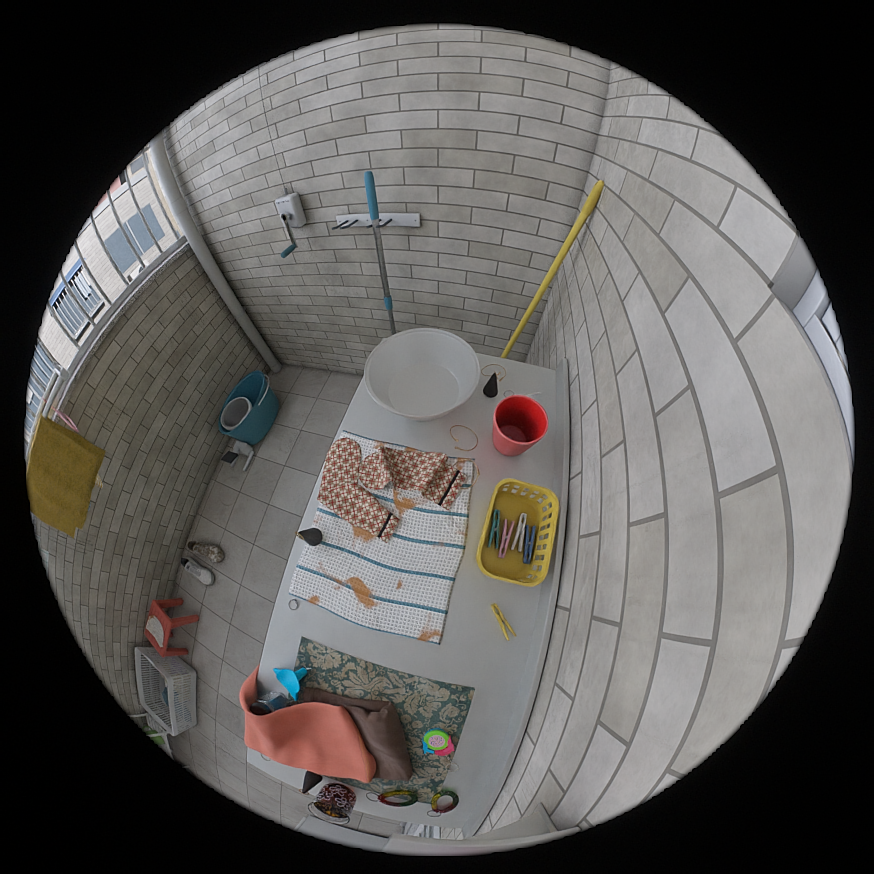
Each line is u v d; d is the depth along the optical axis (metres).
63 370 0.243
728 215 0.104
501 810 0.164
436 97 0.371
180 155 0.379
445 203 0.691
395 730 0.292
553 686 0.276
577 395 0.511
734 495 0.126
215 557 1.131
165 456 1.026
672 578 0.168
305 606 0.408
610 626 0.227
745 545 0.104
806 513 0.058
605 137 0.328
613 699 0.163
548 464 0.535
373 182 0.582
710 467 0.158
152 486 0.949
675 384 0.219
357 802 0.207
